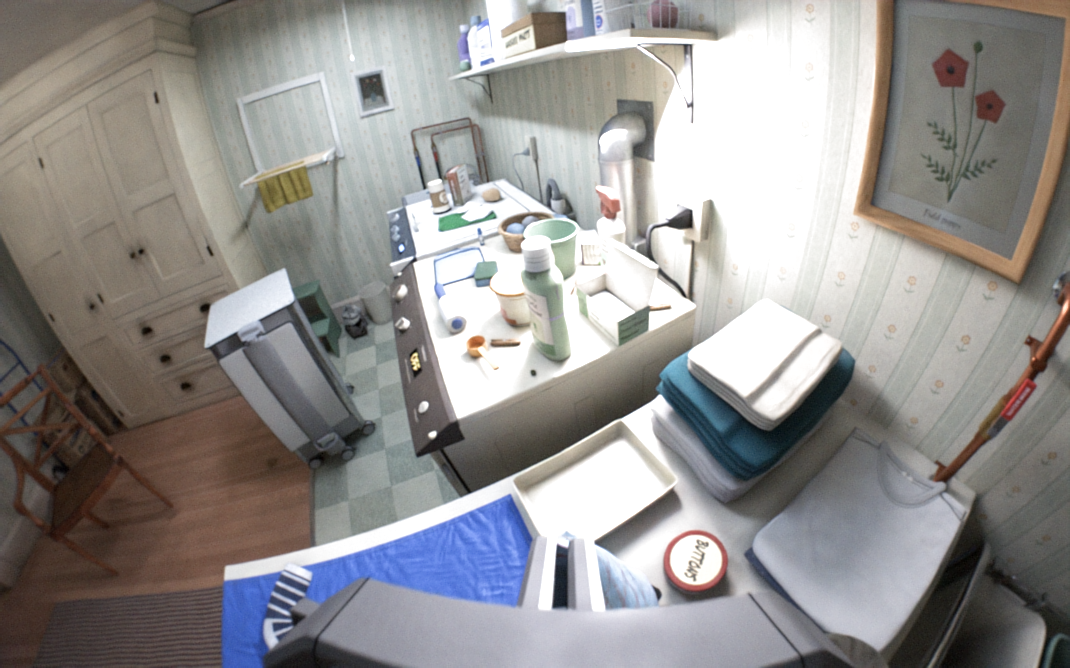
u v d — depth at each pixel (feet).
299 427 3.944
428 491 4.321
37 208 2.269
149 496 3.104
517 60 3.360
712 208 2.759
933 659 0.493
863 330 1.792
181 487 3.534
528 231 3.368
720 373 1.630
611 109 3.560
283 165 5.994
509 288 2.680
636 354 2.614
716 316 3.075
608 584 0.446
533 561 0.282
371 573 1.312
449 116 7.776
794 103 1.835
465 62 5.852
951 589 0.856
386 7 6.156
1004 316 0.981
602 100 3.647
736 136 2.321
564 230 3.495
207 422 5.010
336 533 3.572
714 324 3.127
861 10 1.263
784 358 1.617
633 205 3.449
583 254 3.481
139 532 2.426
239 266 5.497
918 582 0.772
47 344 3.125
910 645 0.757
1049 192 0.683
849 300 1.852
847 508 1.259
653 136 3.110
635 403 2.896
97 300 3.477
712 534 1.353
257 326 3.436
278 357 3.610
